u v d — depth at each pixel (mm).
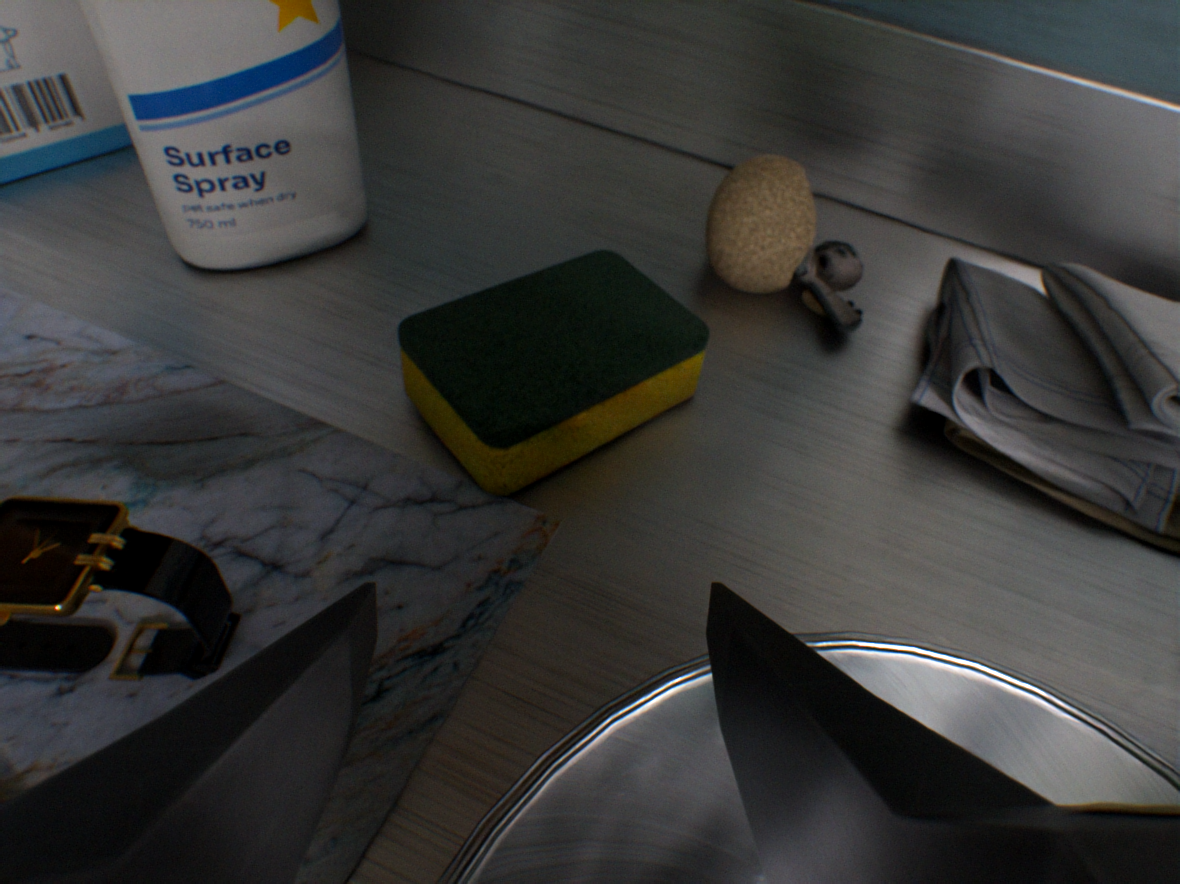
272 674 85
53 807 62
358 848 165
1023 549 259
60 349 257
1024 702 154
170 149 263
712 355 310
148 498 220
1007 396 295
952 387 296
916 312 355
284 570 210
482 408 224
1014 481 283
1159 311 337
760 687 97
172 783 66
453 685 194
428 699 191
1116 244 381
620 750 140
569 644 210
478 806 177
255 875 79
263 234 298
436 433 259
